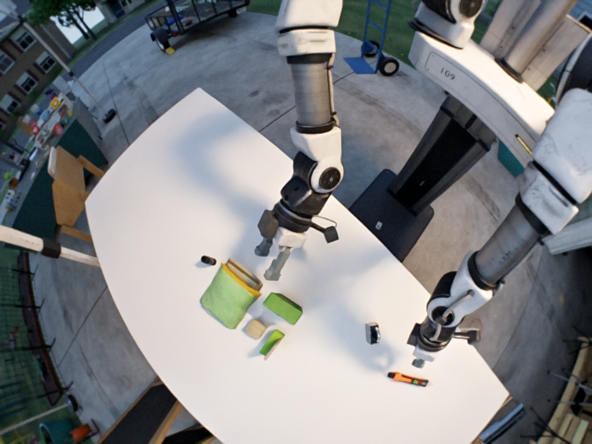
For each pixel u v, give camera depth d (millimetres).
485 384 329
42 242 320
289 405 398
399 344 427
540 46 117
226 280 466
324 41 190
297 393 409
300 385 416
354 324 455
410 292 464
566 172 60
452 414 318
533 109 180
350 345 440
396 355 419
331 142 285
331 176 310
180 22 1725
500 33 180
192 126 669
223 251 528
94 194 636
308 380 419
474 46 242
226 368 437
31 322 1149
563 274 951
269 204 557
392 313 454
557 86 58
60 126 978
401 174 952
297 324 465
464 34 186
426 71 284
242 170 593
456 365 379
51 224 1337
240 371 434
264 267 510
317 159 293
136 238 558
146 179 619
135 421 475
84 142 1287
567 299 850
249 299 461
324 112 259
